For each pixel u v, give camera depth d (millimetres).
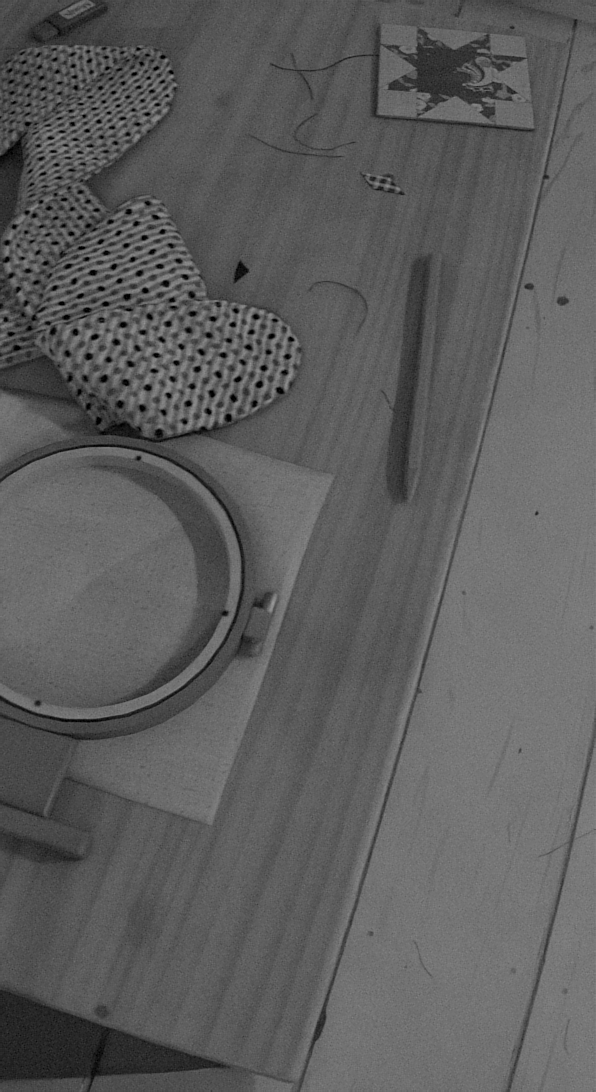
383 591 506
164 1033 420
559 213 1602
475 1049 1088
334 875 449
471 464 537
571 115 1705
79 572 511
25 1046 1092
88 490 530
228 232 604
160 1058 1088
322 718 480
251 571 500
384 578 509
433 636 1301
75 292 566
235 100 655
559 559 1344
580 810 1204
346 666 490
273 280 588
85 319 541
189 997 426
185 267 574
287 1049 417
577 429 1428
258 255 596
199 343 555
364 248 598
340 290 584
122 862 452
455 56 671
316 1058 1087
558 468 1401
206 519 522
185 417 536
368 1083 1074
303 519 522
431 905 1160
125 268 570
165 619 500
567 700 1263
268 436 543
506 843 1189
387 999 1115
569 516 1370
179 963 433
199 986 428
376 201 614
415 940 1143
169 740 475
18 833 445
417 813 1206
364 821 459
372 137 639
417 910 1158
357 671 489
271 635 496
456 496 528
